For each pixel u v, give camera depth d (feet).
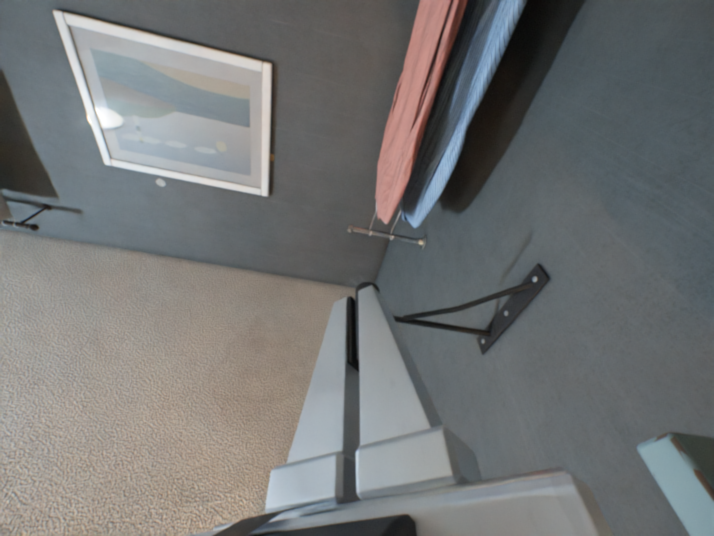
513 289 1.701
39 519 2.940
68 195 5.020
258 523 0.193
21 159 4.632
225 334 4.848
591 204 1.406
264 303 5.476
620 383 1.145
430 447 0.229
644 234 1.152
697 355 0.936
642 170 1.200
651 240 1.124
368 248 5.583
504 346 1.842
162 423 3.752
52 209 5.206
